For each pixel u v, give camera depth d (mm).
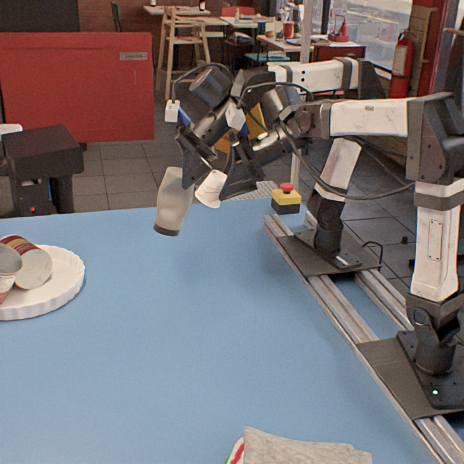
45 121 4149
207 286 1330
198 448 898
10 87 3992
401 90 4007
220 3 7397
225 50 7669
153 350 1113
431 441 888
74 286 1246
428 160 861
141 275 1365
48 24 3925
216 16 7453
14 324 1174
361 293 1324
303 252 1396
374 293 1295
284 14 4914
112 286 1317
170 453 888
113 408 970
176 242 1524
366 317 1237
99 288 1308
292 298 1296
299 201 1701
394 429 947
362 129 962
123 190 3688
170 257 1449
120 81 4162
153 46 7414
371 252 3028
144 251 1473
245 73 1187
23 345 1114
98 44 4012
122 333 1158
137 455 882
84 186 3727
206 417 958
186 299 1278
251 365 1082
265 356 1107
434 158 853
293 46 4499
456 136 886
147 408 972
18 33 3861
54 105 4117
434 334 944
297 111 1047
